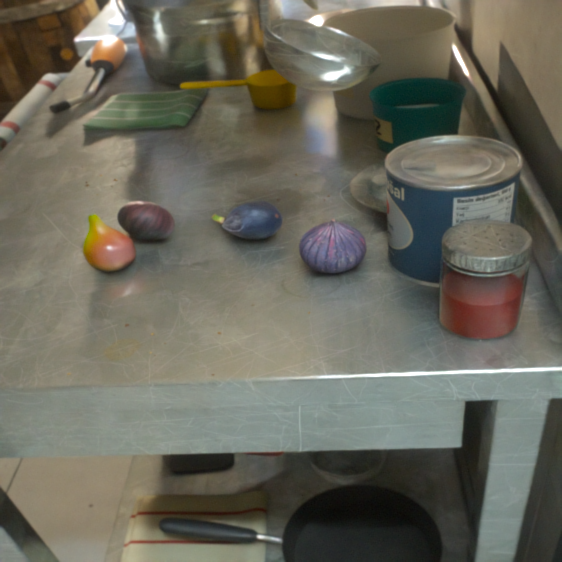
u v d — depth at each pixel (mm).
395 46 839
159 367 557
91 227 661
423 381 529
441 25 922
